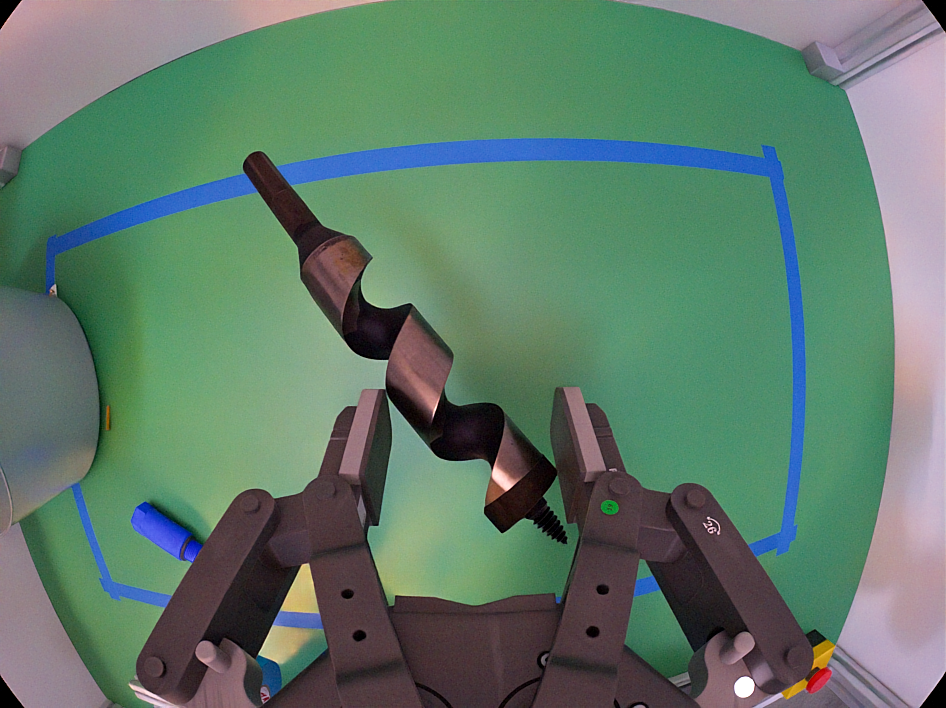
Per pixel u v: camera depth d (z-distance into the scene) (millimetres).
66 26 158
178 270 309
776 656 53
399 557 329
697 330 329
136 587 321
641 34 313
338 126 309
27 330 211
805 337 335
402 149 312
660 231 324
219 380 315
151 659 50
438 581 331
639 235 323
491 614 72
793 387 337
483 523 330
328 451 113
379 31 304
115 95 291
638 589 340
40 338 226
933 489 260
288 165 308
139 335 309
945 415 254
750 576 70
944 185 215
